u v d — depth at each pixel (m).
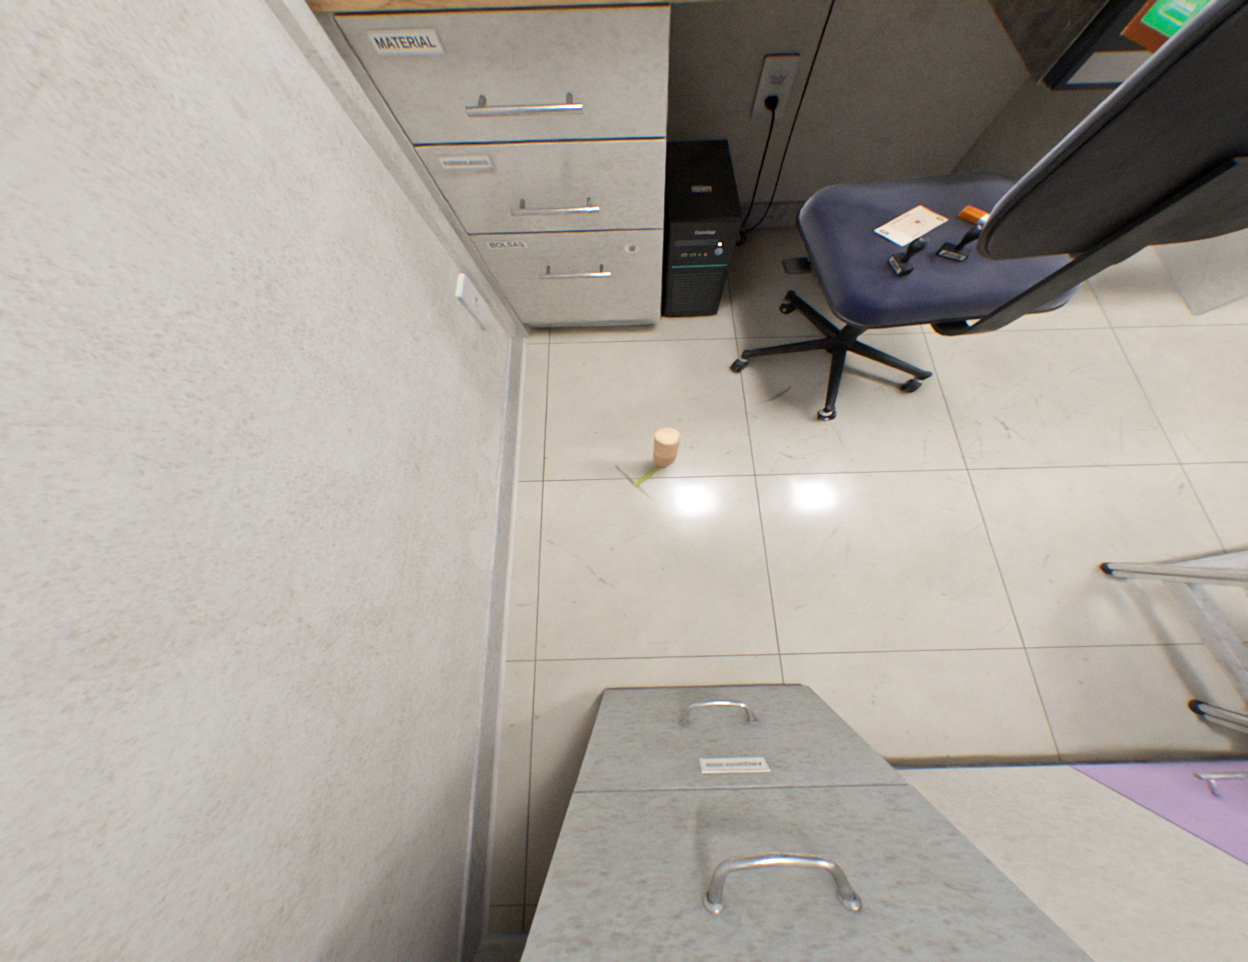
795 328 1.133
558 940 0.304
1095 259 0.446
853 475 0.989
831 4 0.720
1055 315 1.137
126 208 0.270
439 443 0.660
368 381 0.497
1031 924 0.307
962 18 0.761
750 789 0.477
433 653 0.613
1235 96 0.277
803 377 1.081
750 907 0.327
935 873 0.354
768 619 0.883
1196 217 0.406
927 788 0.658
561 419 1.048
